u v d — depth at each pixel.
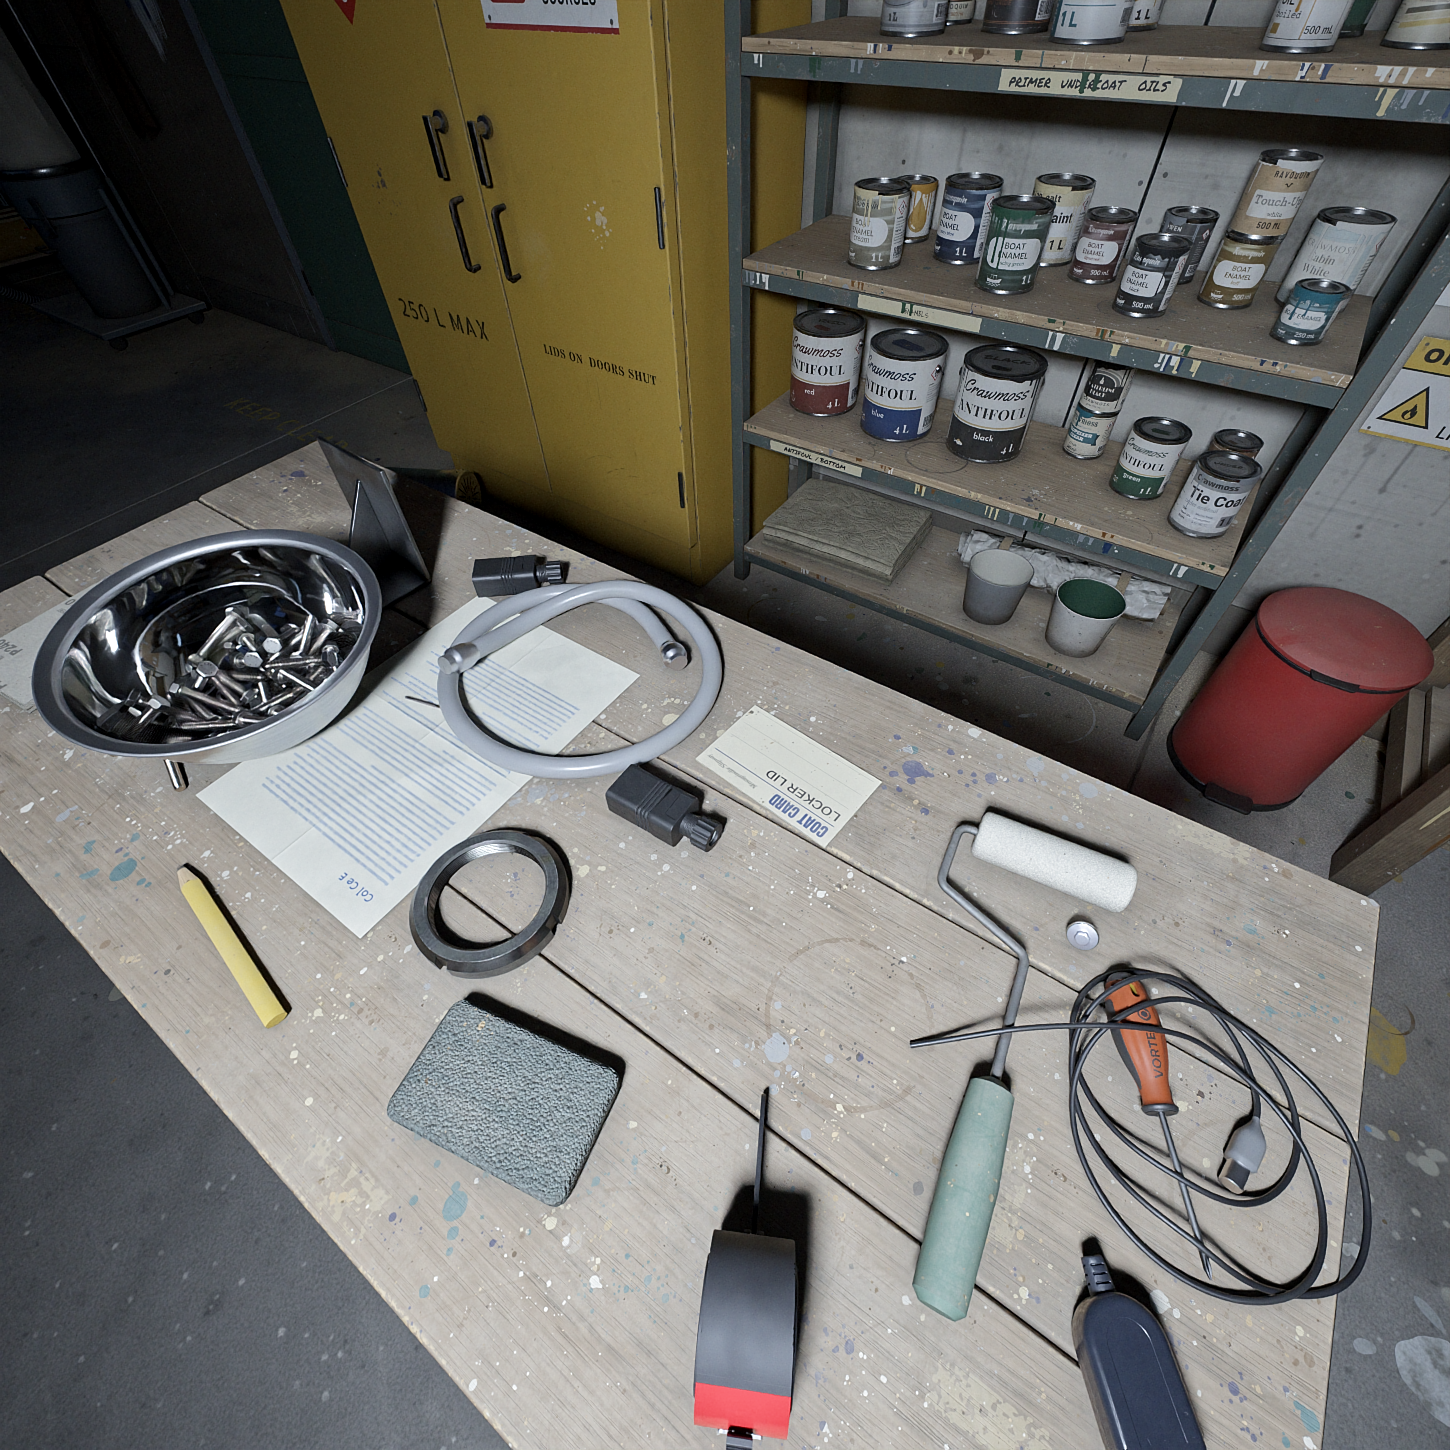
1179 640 1.850
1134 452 1.443
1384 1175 1.112
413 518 0.795
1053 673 1.712
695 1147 0.382
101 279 3.354
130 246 3.335
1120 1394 0.299
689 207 1.420
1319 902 0.465
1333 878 1.437
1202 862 0.487
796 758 0.553
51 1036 1.304
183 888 0.485
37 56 2.995
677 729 0.556
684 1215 0.362
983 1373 0.321
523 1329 0.335
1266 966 0.438
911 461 1.622
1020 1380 0.319
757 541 2.059
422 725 0.587
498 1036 0.405
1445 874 1.450
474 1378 0.324
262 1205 1.123
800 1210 0.363
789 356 1.977
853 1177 0.371
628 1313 0.338
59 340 3.578
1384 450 1.404
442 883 0.484
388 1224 0.363
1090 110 1.333
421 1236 0.359
